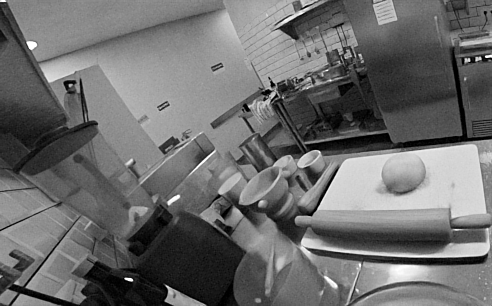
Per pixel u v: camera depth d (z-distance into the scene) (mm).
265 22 2128
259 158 617
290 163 648
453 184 435
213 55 2584
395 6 1265
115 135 720
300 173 651
